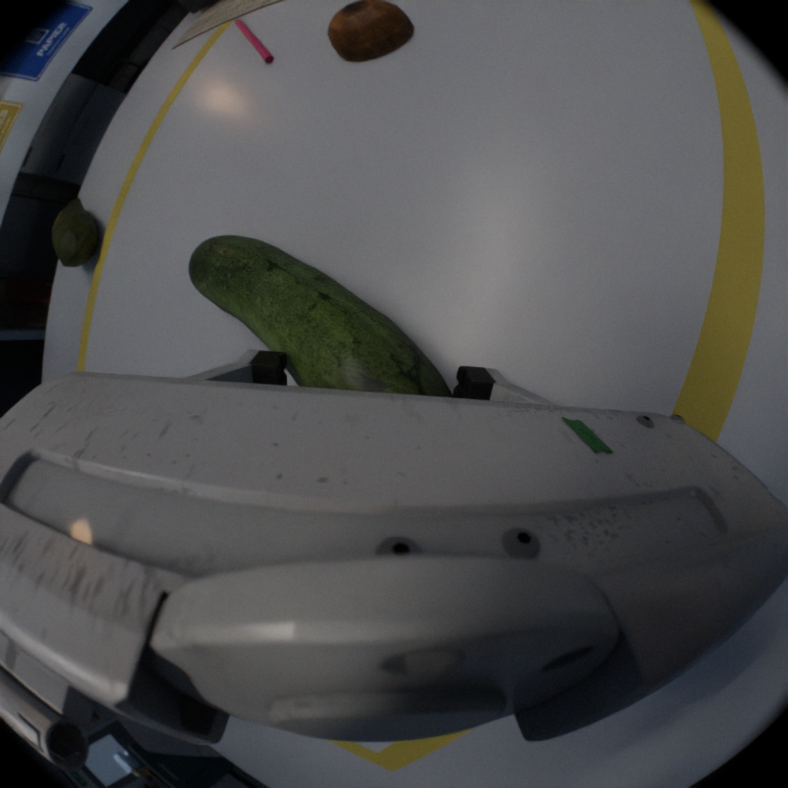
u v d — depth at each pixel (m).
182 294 0.210
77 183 0.943
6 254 0.824
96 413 0.056
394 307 0.154
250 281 0.134
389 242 0.152
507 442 0.065
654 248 0.107
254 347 0.186
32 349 0.967
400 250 0.150
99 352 0.275
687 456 0.065
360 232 0.157
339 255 0.162
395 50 0.138
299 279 0.130
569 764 0.124
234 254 0.140
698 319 0.102
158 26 0.858
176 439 0.054
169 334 0.218
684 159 0.091
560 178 0.119
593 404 0.125
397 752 0.179
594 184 0.114
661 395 0.113
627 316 0.116
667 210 0.101
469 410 0.075
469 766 0.156
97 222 0.284
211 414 0.063
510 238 0.132
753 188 0.074
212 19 0.206
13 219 0.769
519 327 0.134
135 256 0.238
